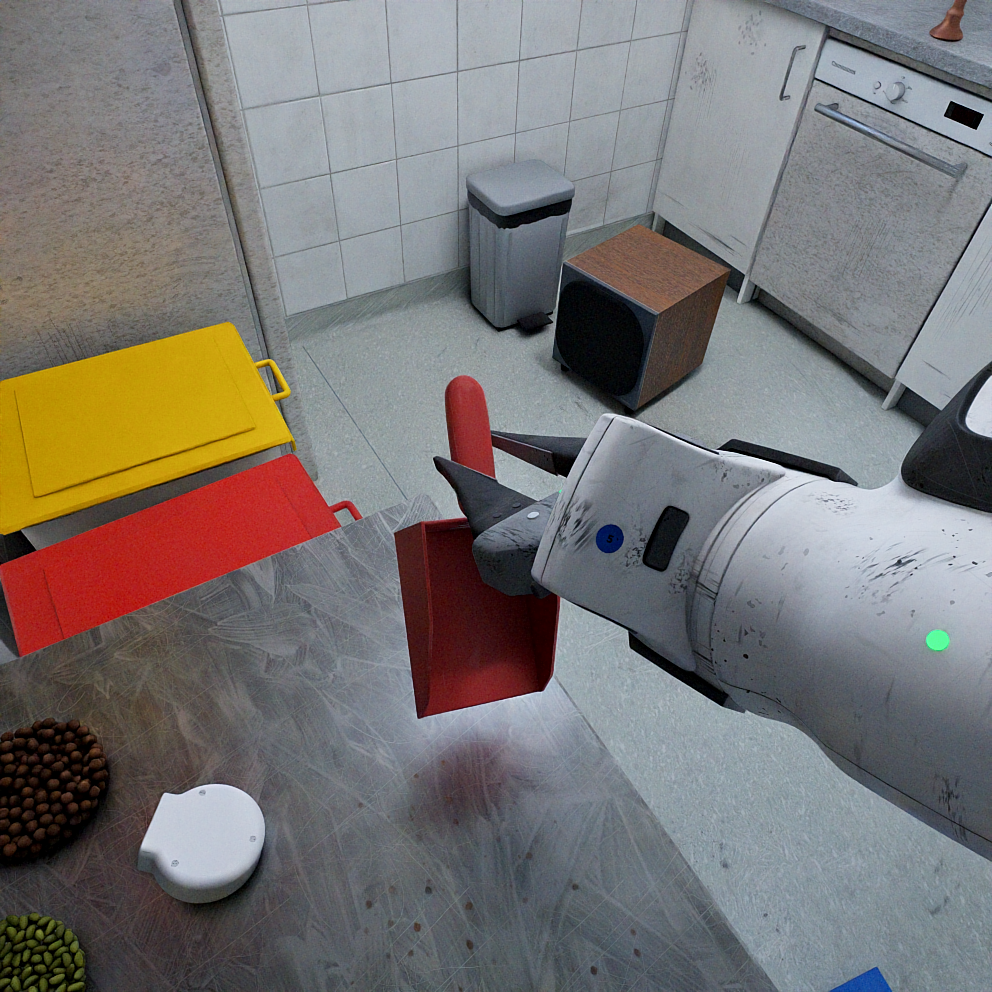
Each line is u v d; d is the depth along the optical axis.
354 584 0.679
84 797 0.530
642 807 0.554
